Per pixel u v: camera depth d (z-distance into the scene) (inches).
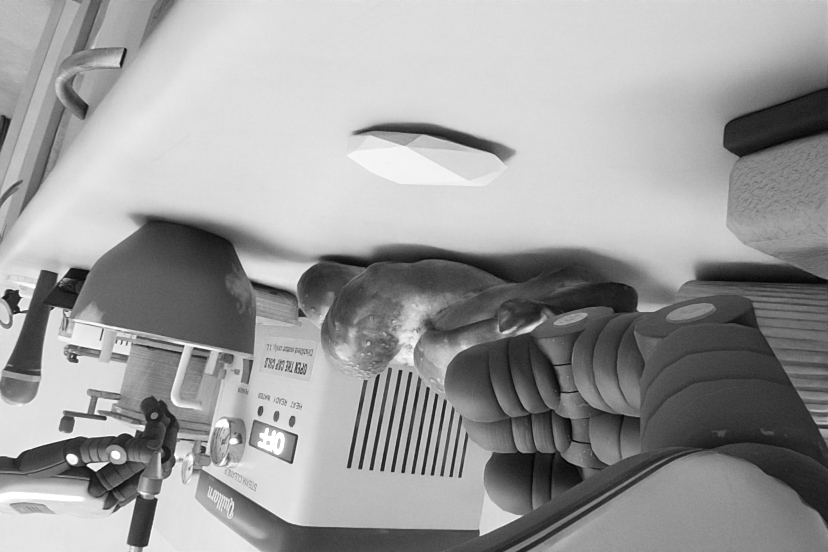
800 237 4.87
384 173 7.57
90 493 24.90
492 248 11.80
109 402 72.03
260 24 5.53
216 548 57.44
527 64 5.34
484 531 32.96
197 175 10.45
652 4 4.25
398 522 26.65
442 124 6.86
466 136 7.06
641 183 7.44
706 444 2.46
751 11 4.09
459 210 9.84
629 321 4.46
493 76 5.65
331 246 14.18
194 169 10.14
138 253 13.84
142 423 41.08
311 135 7.84
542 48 5.06
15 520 65.37
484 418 5.24
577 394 4.85
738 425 2.46
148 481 23.17
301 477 24.36
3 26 79.31
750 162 5.19
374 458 26.01
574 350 4.71
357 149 7.29
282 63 6.10
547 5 4.50
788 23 4.12
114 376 72.49
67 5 70.24
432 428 27.92
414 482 27.24
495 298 11.69
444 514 28.19
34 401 67.19
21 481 24.73
